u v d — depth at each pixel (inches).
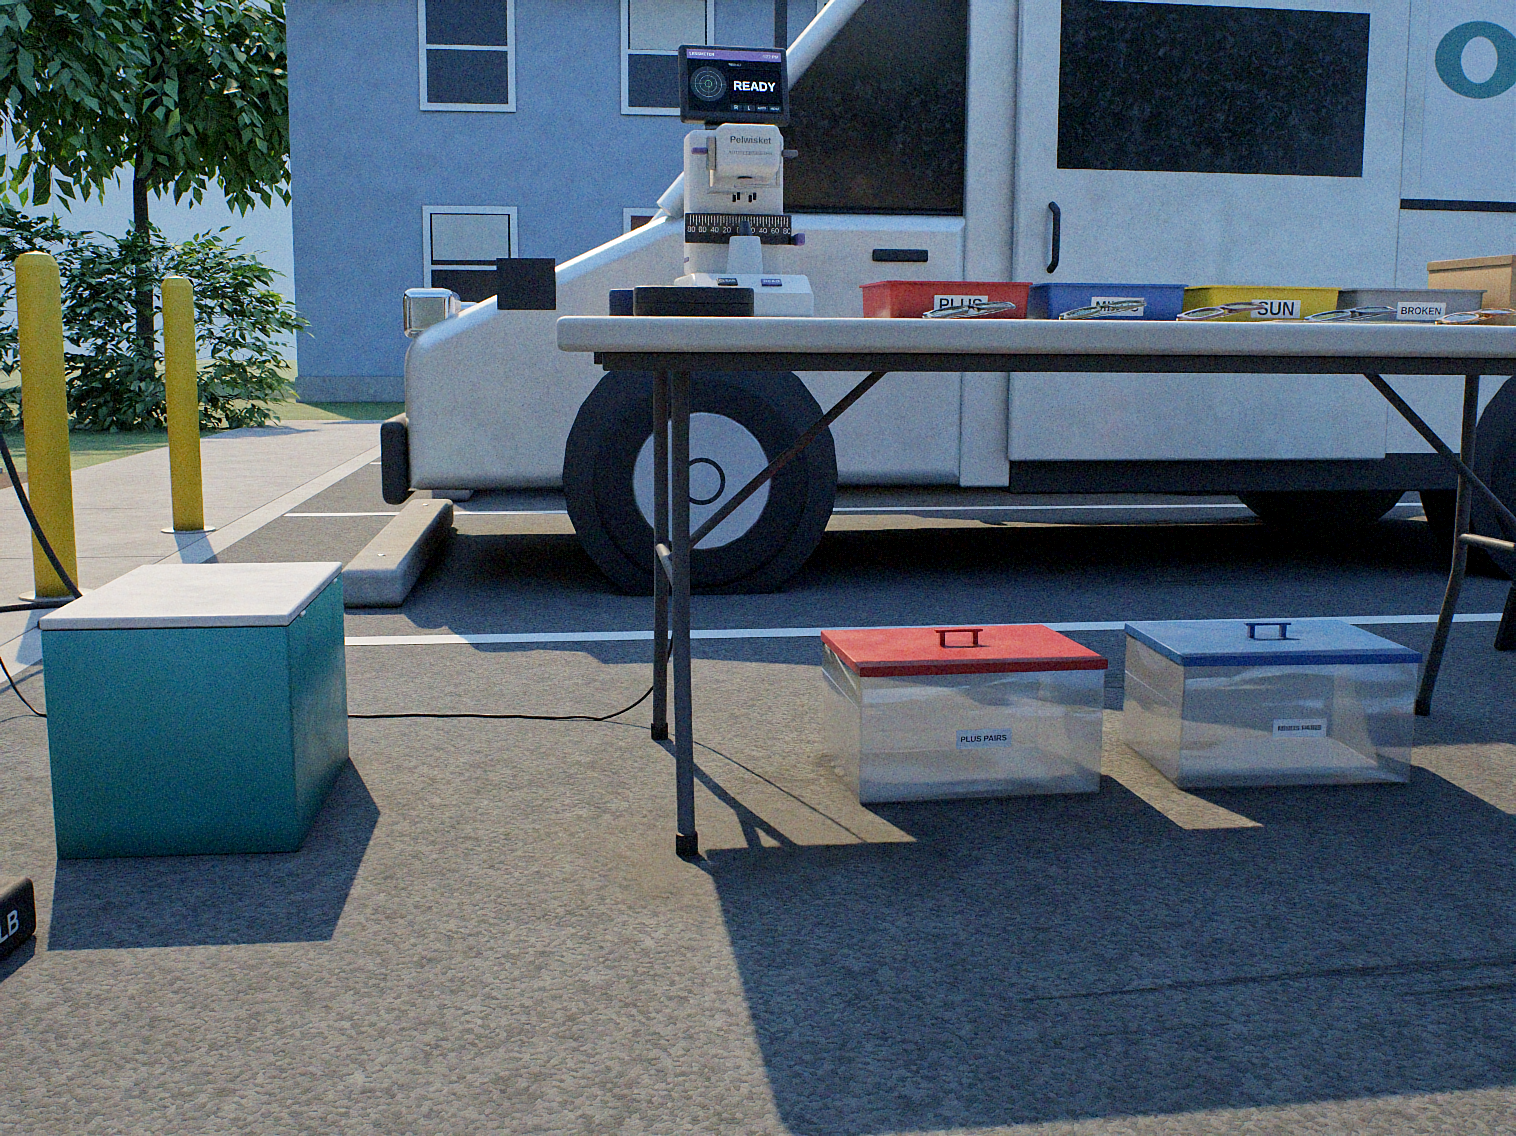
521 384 160.55
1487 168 171.09
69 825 79.45
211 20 1026.31
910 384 166.08
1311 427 170.43
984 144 163.16
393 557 164.18
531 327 159.79
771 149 90.43
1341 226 167.32
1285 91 164.10
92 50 576.37
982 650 93.96
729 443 163.86
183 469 217.91
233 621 78.98
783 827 86.08
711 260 95.01
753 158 90.29
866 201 163.79
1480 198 171.55
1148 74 161.84
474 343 159.26
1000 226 164.74
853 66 161.42
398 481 161.26
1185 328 78.13
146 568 95.14
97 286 487.72
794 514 165.77
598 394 161.55
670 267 160.75
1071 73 160.73
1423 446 175.21
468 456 160.96
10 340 471.74
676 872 78.62
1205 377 167.88
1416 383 173.91
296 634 81.66
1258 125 164.28
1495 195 171.74
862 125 162.49
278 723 80.10
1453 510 180.54
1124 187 163.42
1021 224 162.55
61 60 582.82
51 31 589.58
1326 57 164.13
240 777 80.26
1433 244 171.63
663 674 103.14
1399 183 167.47
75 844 79.64
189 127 1083.76
